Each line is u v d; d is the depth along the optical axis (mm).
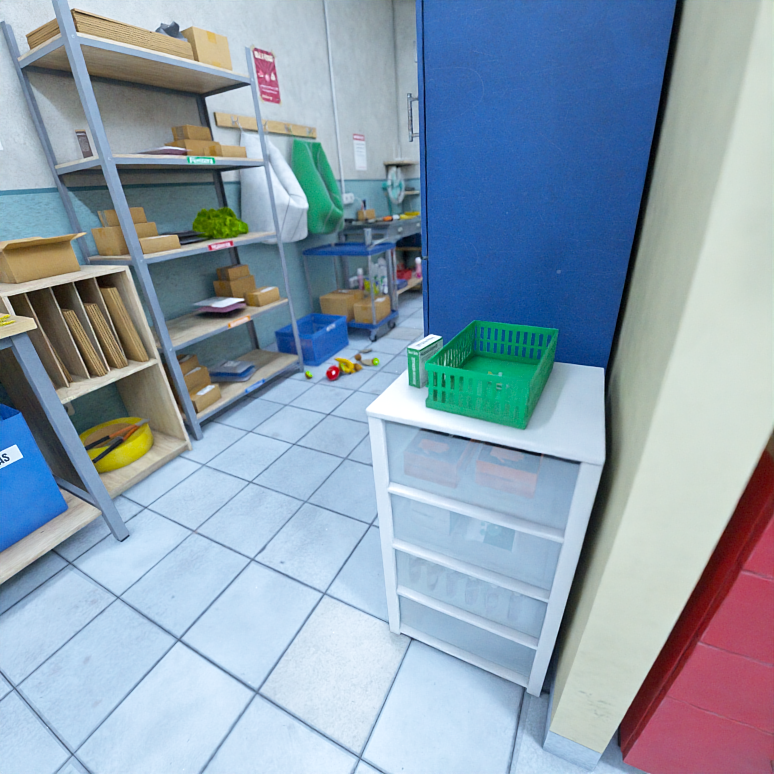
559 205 759
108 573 1258
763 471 428
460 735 826
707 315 338
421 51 746
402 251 4703
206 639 1049
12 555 1142
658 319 455
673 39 637
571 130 696
